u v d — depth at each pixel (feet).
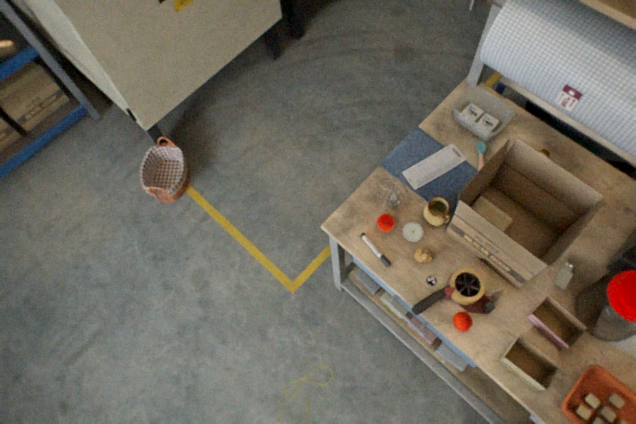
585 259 4.954
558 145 5.475
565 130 6.437
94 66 6.653
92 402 7.216
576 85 3.802
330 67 9.373
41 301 7.863
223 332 7.497
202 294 7.752
